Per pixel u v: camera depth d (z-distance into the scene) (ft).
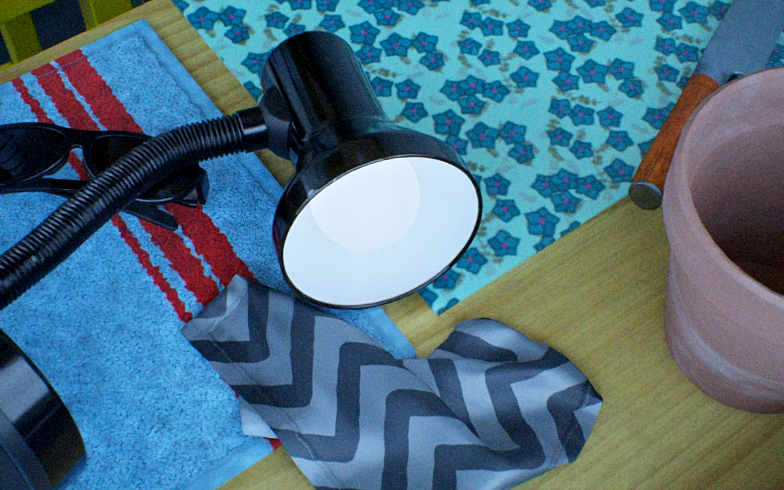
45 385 1.659
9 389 1.625
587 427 2.049
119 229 2.232
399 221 2.020
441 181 2.130
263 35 2.517
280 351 2.059
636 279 2.224
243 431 1.995
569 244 2.262
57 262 1.980
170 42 2.511
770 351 1.815
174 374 2.071
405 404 2.007
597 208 2.298
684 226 1.754
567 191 2.318
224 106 2.420
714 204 2.065
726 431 2.060
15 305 2.136
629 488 1.997
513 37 2.536
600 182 2.333
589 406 2.061
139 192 2.093
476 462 1.957
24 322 2.118
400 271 2.191
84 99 2.401
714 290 1.744
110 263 2.191
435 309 2.163
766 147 2.006
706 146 1.931
